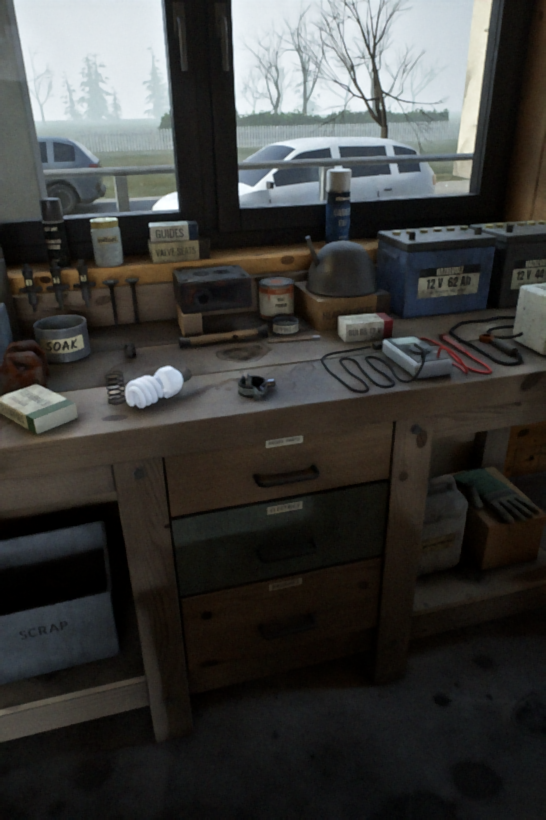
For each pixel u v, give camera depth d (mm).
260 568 1286
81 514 1709
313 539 1284
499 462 1991
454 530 1591
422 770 1358
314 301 1451
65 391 1174
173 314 1556
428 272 1494
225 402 1112
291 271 1611
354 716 1482
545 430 2311
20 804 1307
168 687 1357
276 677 1588
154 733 1451
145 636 1275
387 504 1313
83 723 1479
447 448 1976
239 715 1490
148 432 1036
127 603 1564
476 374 1207
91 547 1569
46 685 1344
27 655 1334
